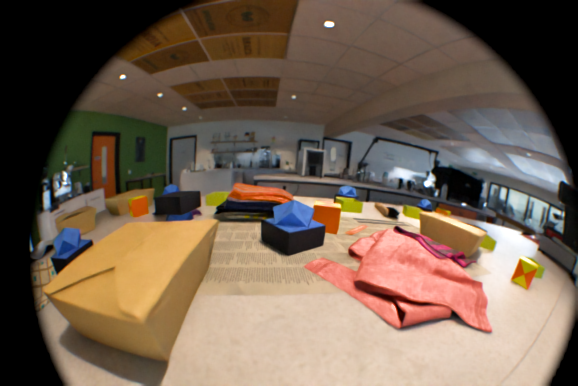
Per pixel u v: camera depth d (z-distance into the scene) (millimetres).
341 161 6318
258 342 147
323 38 1128
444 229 396
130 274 96
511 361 104
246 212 447
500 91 611
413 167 6683
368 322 178
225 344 139
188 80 1828
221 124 4976
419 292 209
